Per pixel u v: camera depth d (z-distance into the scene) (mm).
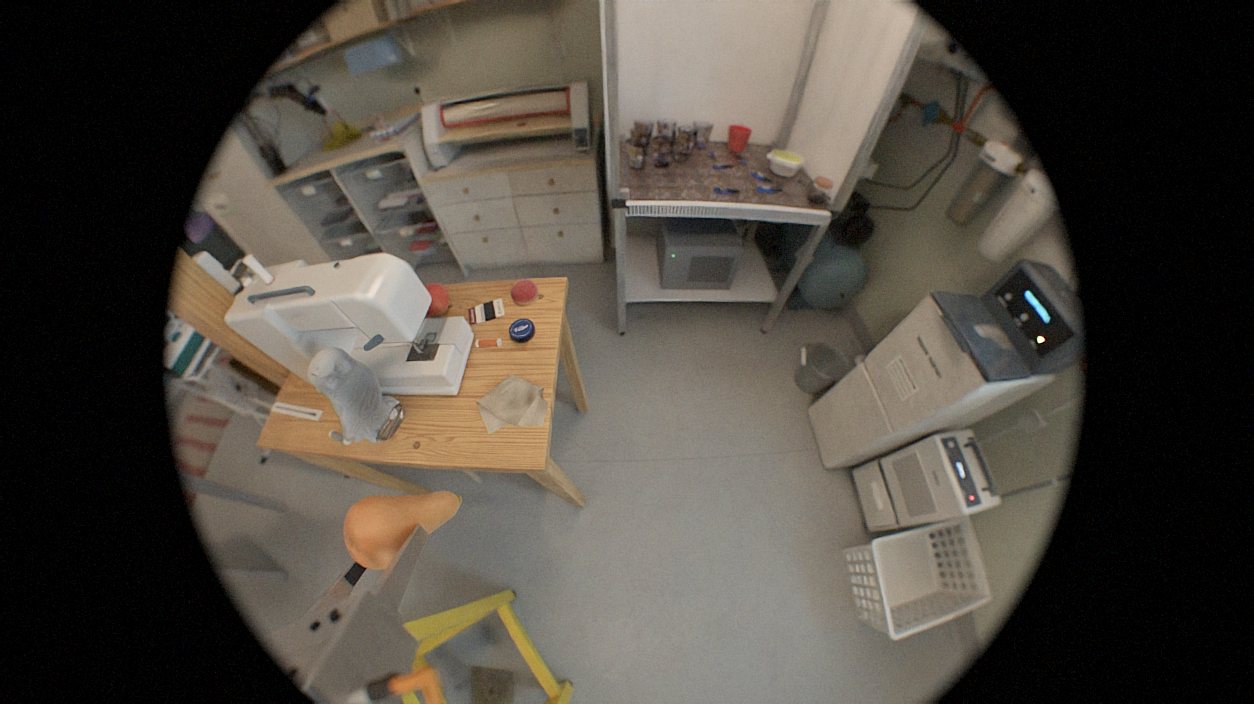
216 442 1202
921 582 903
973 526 827
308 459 628
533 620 921
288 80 1077
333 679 79
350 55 981
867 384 943
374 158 1449
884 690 711
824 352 1367
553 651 865
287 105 1124
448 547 1047
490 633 888
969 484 668
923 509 775
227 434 1245
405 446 535
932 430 822
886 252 1318
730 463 1236
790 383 1440
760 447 1270
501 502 1153
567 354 973
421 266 1978
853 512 1094
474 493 1169
